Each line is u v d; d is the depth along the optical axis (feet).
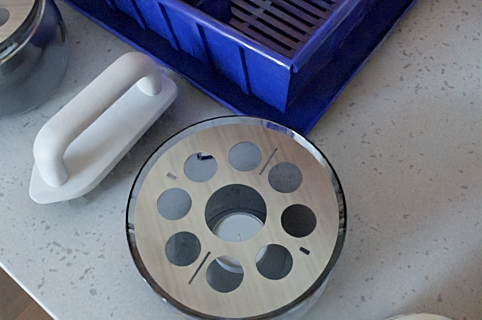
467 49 1.672
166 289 1.054
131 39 1.736
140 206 1.140
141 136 1.583
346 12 1.300
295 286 1.044
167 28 1.568
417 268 1.359
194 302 1.039
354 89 1.623
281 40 1.652
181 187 1.156
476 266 1.354
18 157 1.570
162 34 1.689
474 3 1.758
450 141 1.524
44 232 1.456
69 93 1.669
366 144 1.533
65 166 1.410
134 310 1.345
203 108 1.618
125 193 1.498
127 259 1.408
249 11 1.714
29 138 1.599
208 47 1.510
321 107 1.574
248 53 1.361
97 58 1.729
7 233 1.460
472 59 1.653
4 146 1.590
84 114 1.303
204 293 1.046
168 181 1.164
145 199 1.147
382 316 1.309
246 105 1.600
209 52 1.537
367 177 1.485
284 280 1.050
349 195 1.462
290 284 1.046
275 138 1.201
